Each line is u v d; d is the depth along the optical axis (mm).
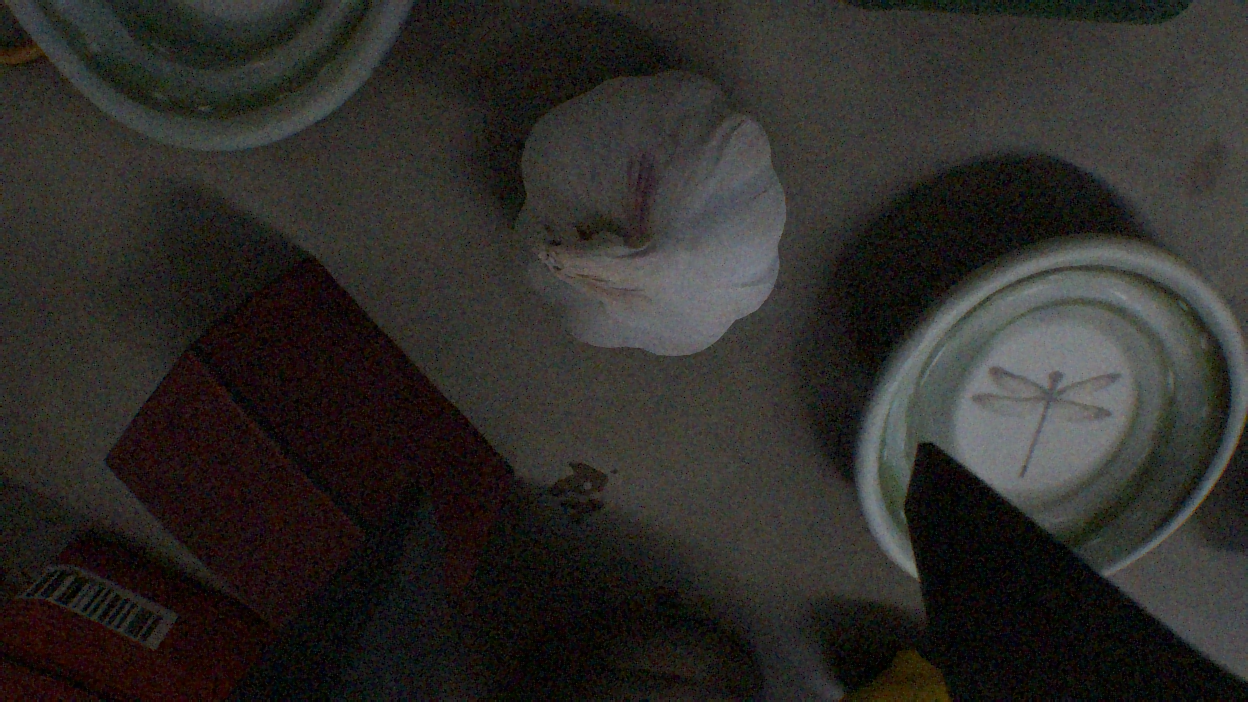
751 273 132
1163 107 135
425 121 158
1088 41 131
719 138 121
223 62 145
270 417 142
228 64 145
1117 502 168
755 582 209
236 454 142
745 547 203
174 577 242
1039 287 147
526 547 212
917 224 156
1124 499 167
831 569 204
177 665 215
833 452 186
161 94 143
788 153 153
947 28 136
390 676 65
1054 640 53
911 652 212
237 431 139
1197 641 207
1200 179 140
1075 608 54
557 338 179
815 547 201
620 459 194
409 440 172
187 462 146
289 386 150
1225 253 147
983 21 134
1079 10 102
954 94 142
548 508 204
